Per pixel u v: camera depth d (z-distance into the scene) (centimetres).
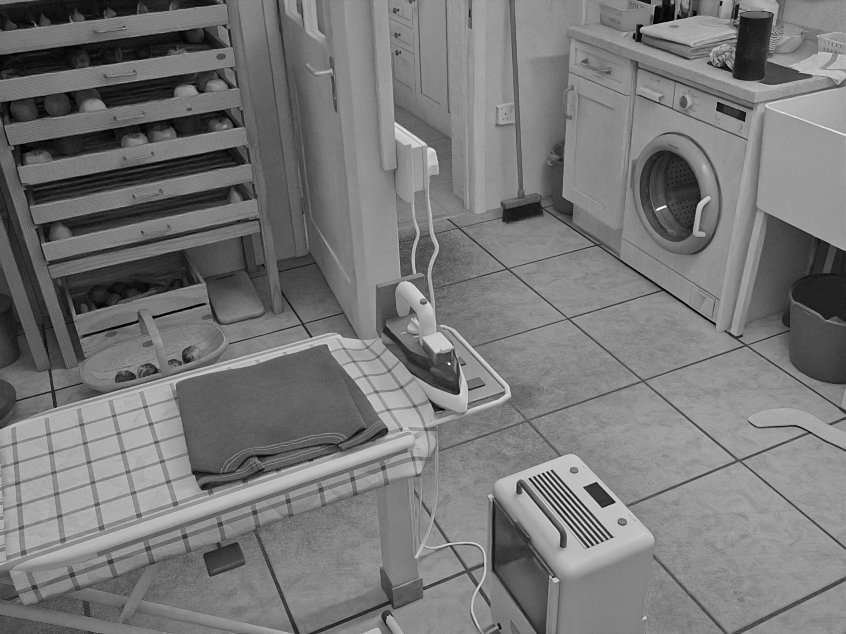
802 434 258.8
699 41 289.8
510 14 356.6
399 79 524.1
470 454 256.2
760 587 209.7
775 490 238.7
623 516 167.7
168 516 115.9
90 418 135.0
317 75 257.9
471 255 367.6
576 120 355.2
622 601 167.9
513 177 404.4
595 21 383.3
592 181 356.6
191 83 305.3
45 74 253.8
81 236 281.4
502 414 271.8
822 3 301.7
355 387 137.2
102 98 293.4
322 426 129.2
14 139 258.3
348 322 324.0
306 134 326.6
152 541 114.8
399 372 141.5
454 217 401.5
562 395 279.7
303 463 124.1
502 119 382.4
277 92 333.4
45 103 275.7
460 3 368.4
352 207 156.4
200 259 354.2
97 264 291.0
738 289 301.4
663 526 228.2
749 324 312.3
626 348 301.8
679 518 230.5
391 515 192.9
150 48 281.8
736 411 269.1
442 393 136.0
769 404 271.6
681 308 323.9
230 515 118.6
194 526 116.8
